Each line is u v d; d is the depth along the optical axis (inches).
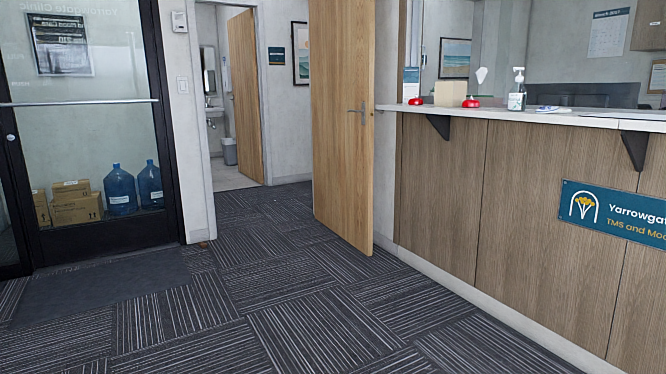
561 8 157.39
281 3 165.05
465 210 79.80
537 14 166.53
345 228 113.96
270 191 170.91
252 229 125.74
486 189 74.33
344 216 113.57
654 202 50.36
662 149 49.00
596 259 57.94
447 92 74.63
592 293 59.13
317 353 67.08
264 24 163.29
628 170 52.66
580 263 60.15
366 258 103.54
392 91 96.67
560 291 63.69
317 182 128.68
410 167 93.69
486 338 70.39
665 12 117.58
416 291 86.69
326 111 115.71
